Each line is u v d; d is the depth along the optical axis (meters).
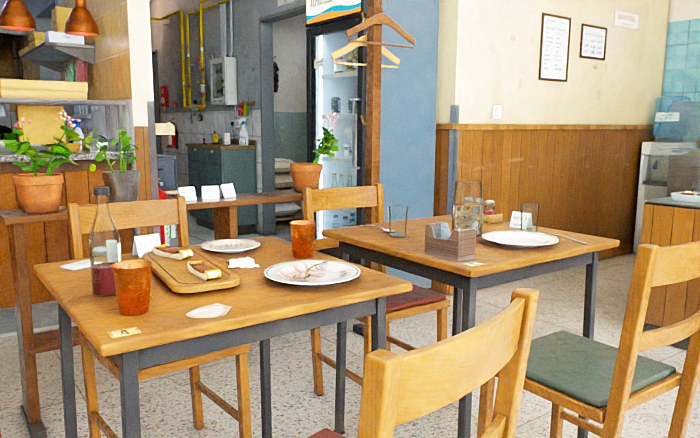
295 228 1.599
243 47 5.988
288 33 6.667
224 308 1.176
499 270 1.560
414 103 3.685
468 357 0.772
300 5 5.064
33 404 2.138
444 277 1.650
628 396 1.379
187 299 1.234
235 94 6.185
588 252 1.804
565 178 4.534
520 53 4.031
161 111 8.132
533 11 4.052
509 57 3.971
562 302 3.782
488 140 3.959
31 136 3.504
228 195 2.569
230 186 2.593
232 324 1.113
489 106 3.919
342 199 2.530
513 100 4.054
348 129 3.602
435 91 3.776
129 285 1.109
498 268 1.556
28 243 3.183
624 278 4.383
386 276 1.430
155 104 8.555
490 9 3.801
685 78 5.036
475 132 3.874
